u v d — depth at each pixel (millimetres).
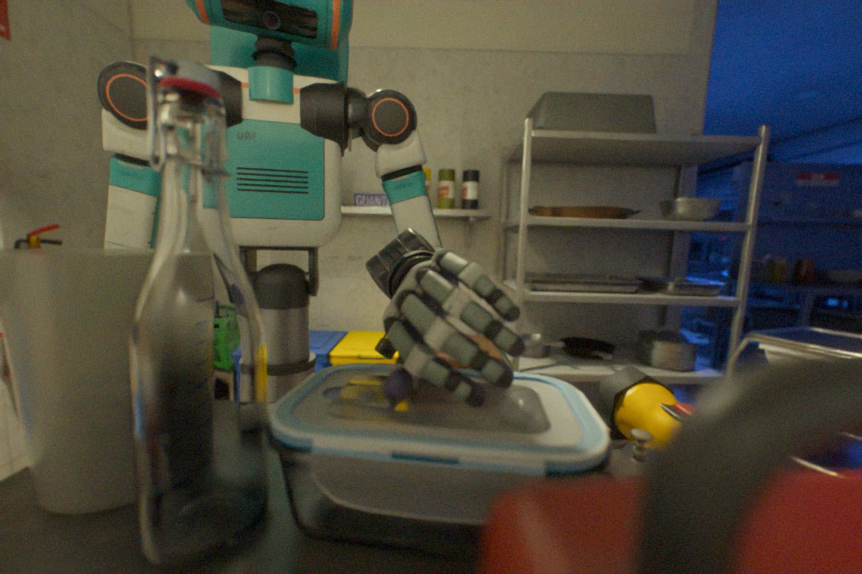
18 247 1330
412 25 1894
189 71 190
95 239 1713
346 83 727
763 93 4976
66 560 207
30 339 1370
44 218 1494
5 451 1388
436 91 1934
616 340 2099
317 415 219
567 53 1911
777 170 2770
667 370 1674
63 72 1559
